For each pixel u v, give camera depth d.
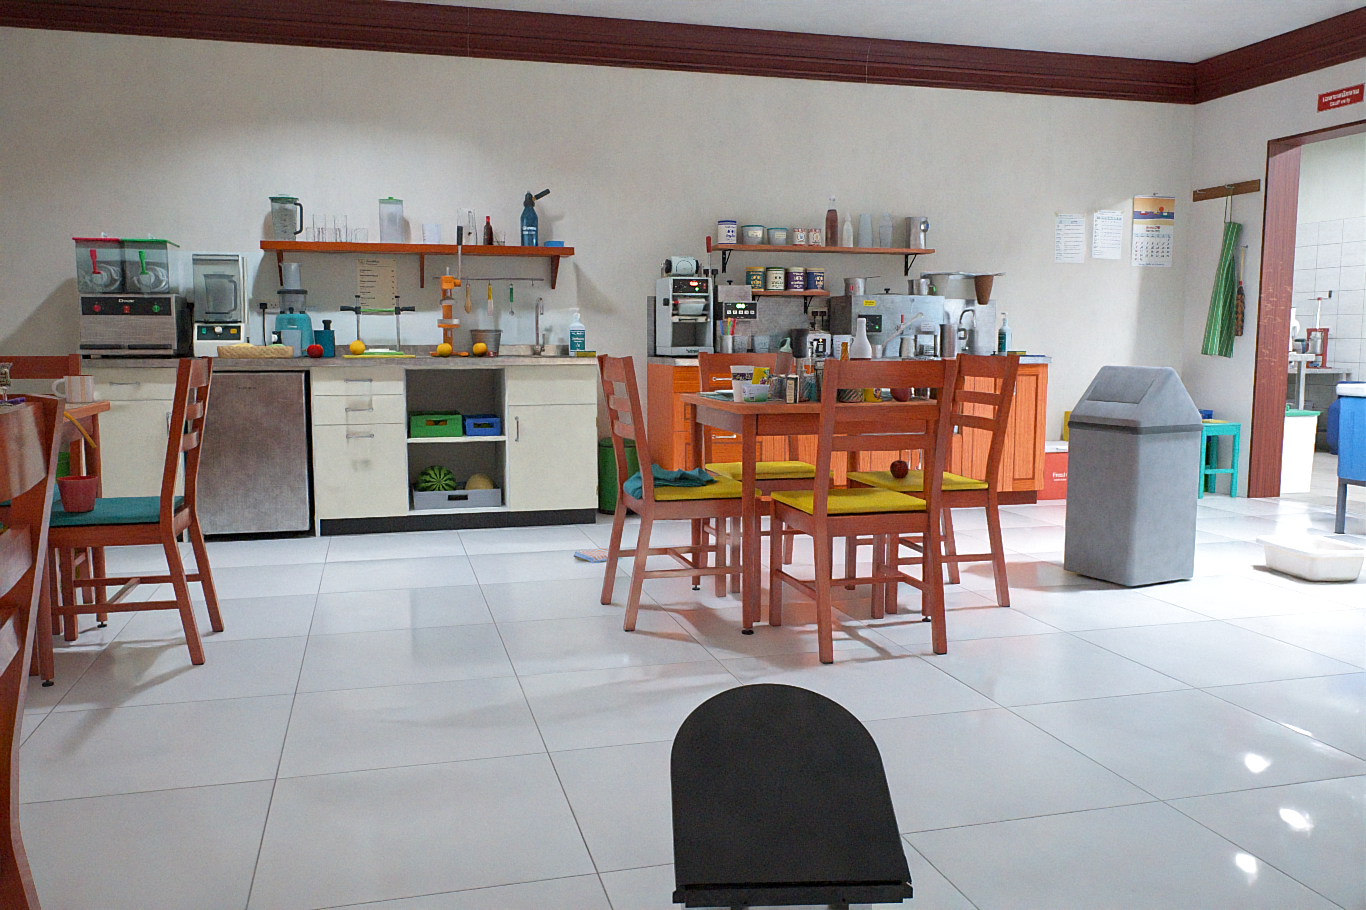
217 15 5.411
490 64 5.796
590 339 6.088
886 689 3.016
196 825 2.176
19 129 5.261
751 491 3.514
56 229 5.347
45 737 2.652
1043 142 6.688
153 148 5.420
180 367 3.137
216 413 5.090
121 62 5.345
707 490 3.649
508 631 3.606
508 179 5.882
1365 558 4.800
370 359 5.217
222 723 2.748
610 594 3.963
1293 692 2.993
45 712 2.828
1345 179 9.181
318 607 3.923
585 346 6.085
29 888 1.248
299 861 2.027
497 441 5.885
